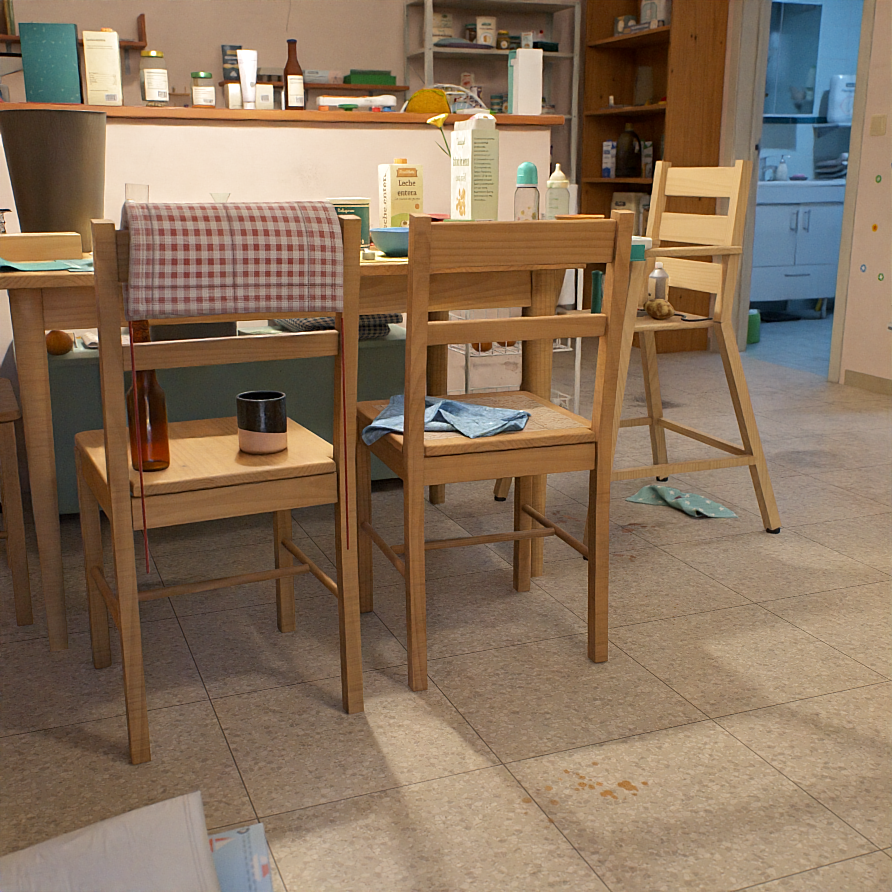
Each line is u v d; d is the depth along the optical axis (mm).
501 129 3518
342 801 1655
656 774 1729
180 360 1647
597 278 2796
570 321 1925
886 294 4558
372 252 2213
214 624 2296
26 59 3040
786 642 2210
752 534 2860
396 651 2166
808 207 6635
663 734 1851
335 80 5760
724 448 2952
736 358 2770
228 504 1753
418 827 1590
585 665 2105
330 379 3089
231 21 5586
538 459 1995
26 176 2342
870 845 1554
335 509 1859
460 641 2211
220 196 3235
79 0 5307
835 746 1816
